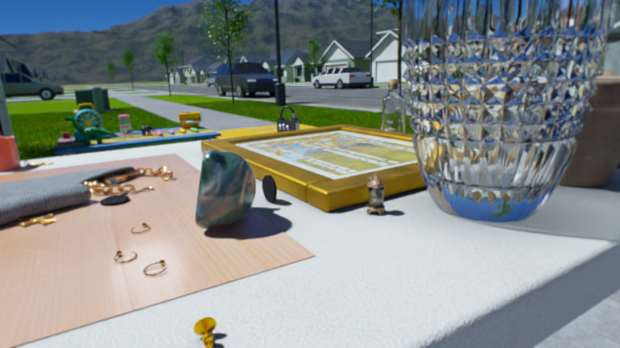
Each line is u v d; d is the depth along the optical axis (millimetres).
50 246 260
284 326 170
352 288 198
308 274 214
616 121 319
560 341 1201
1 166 497
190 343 161
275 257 234
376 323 170
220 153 267
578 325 1273
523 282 198
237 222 293
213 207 259
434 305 181
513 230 263
